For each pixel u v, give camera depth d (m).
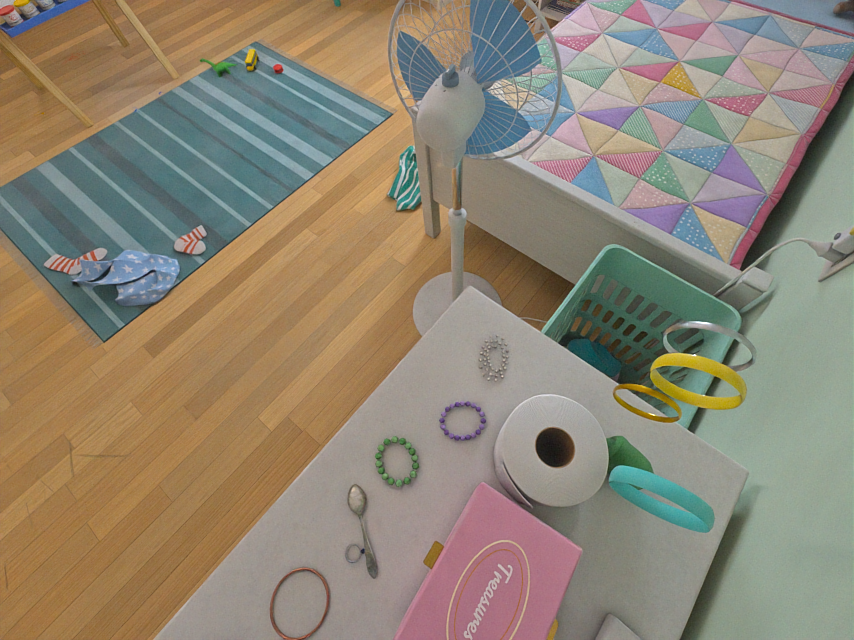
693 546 0.444
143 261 1.582
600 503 0.466
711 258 0.882
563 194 0.995
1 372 1.426
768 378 0.627
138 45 2.386
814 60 1.309
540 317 1.465
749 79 1.276
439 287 1.503
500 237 1.336
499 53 0.620
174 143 1.964
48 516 1.203
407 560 0.445
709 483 0.473
